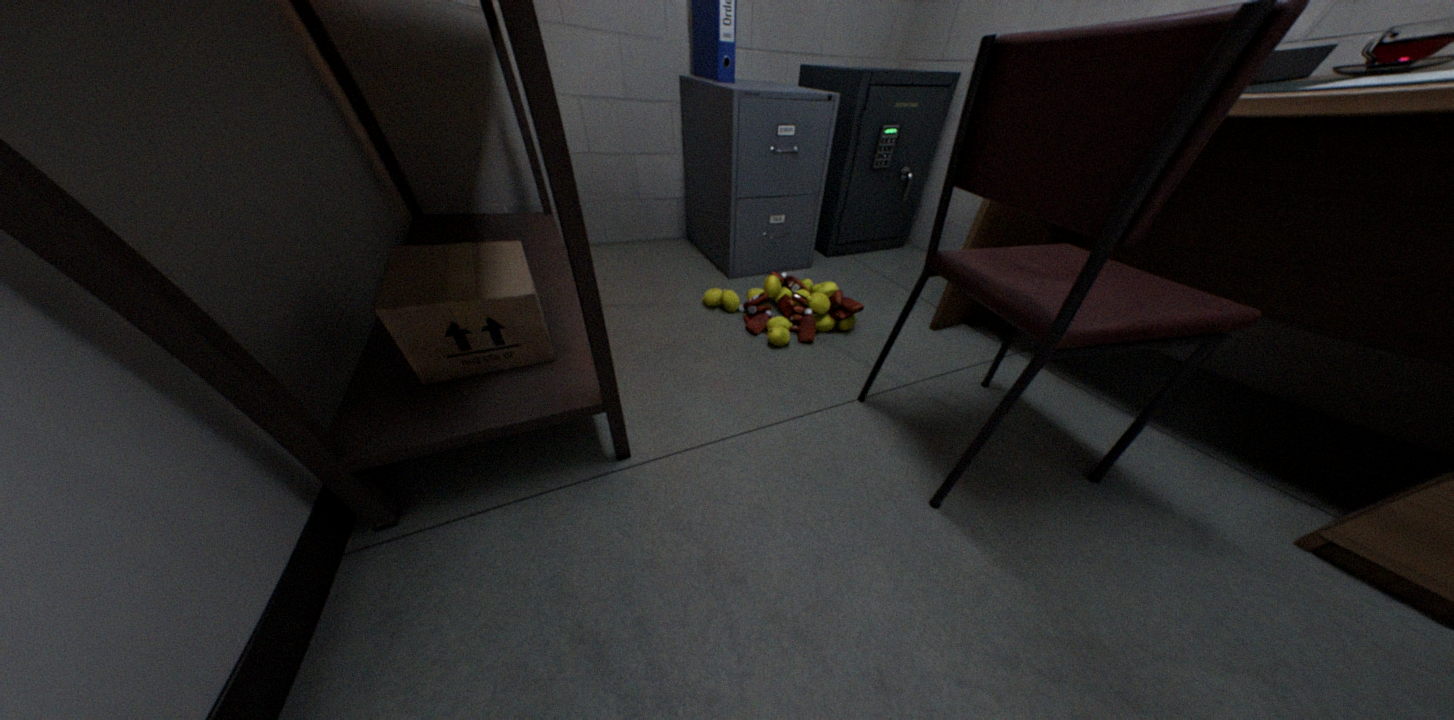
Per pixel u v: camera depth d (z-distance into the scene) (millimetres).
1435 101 753
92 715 487
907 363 1459
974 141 816
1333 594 908
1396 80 849
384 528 851
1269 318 1396
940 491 948
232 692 592
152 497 563
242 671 607
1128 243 603
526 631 722
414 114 1641
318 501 789
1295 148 1280
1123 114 582
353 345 1049
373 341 1012
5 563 458
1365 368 1297
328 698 657
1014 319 776
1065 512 996
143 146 722
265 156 986
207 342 581
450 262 971
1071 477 1085
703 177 1916
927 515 957
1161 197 564
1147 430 1254
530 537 853
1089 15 1616
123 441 553
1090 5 1612
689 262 2056
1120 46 577
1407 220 1186
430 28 1546
